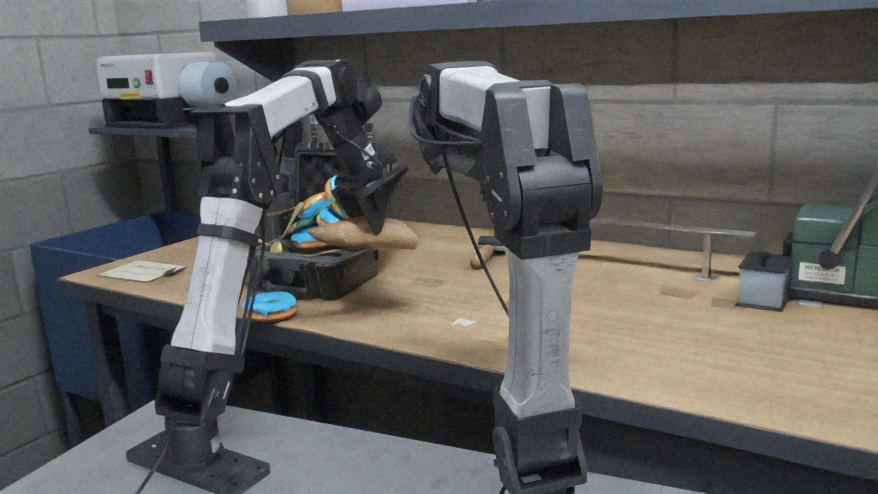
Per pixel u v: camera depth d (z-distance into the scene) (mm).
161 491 918
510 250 693
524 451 744
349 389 2329
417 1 1554
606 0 1331
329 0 1720
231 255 966
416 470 941
